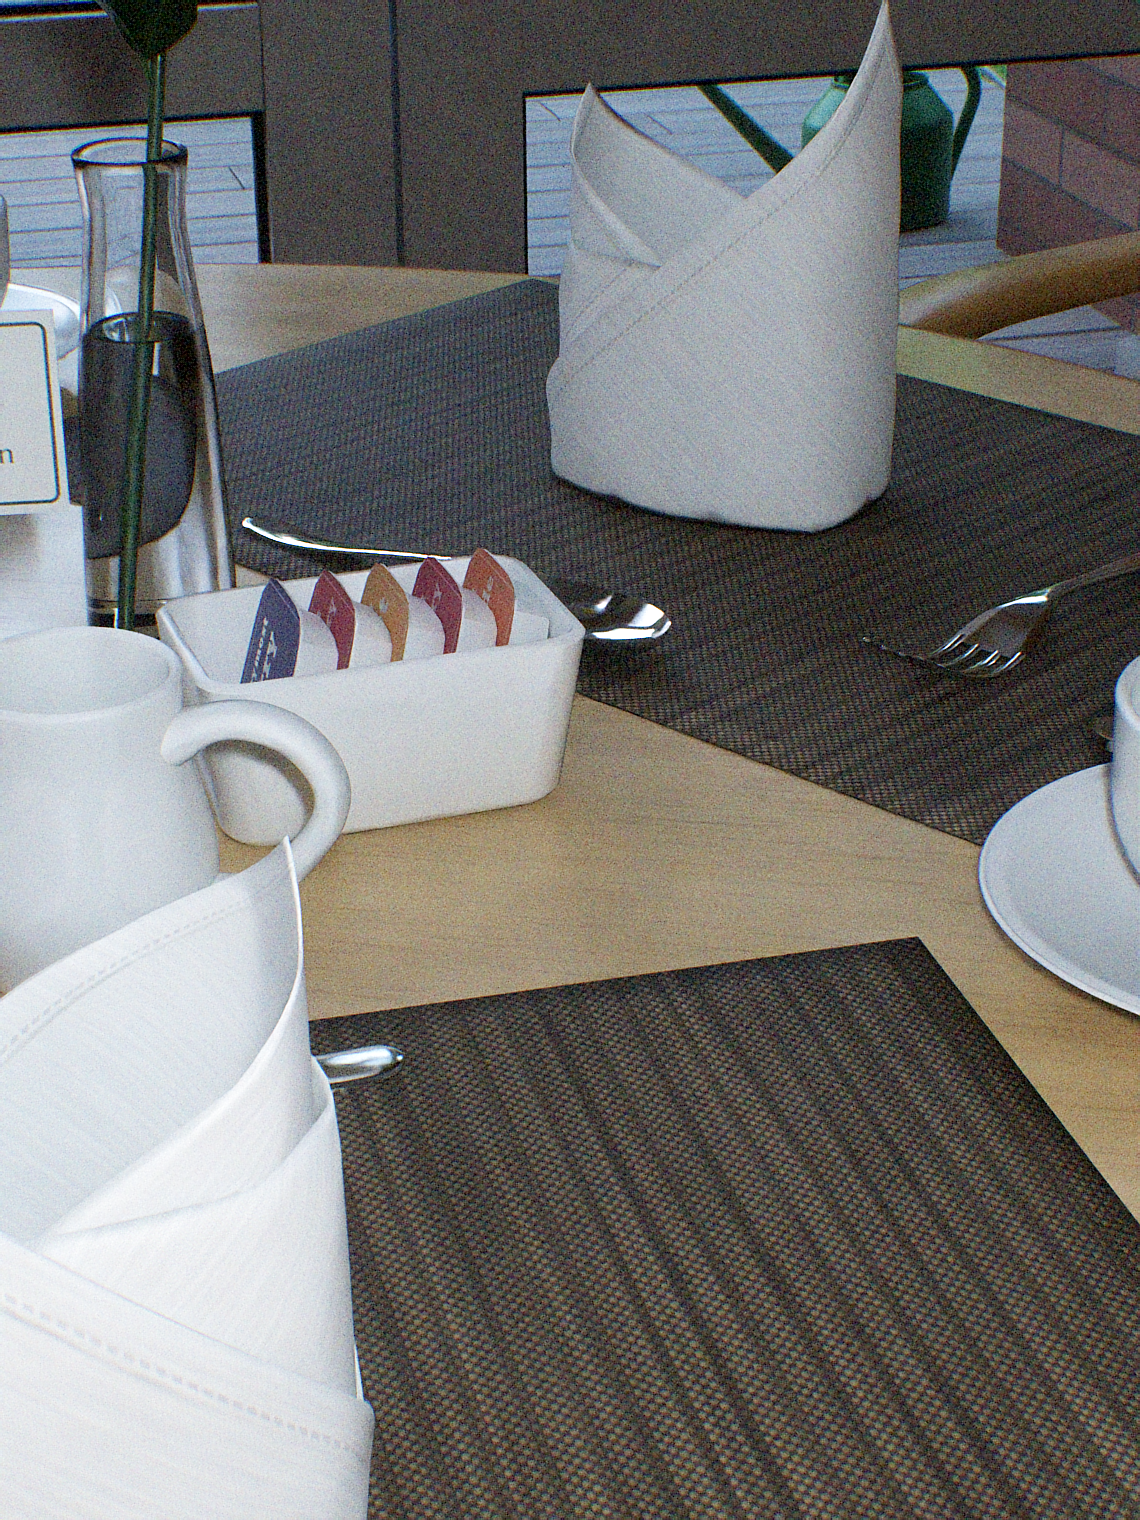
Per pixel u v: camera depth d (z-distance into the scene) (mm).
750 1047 647
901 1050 646
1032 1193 594
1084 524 945
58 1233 438
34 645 670
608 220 931
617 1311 558
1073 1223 584
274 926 478
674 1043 649
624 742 797
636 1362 544
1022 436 1025
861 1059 642
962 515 954
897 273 935
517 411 1055
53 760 632
